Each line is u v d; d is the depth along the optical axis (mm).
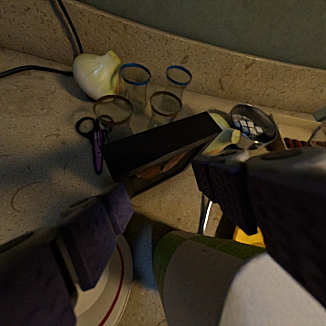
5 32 257
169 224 197
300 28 256
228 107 355
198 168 68
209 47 263
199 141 125
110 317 135
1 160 189
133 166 98
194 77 316
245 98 369
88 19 233
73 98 261
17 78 254
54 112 239
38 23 242
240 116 309
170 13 233
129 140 107
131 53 273
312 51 288
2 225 161
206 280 58
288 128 363
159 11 231
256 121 303
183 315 61
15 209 169
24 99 238
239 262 54
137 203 201
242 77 316
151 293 160
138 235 183
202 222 205
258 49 280
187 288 66
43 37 258
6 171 185
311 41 274
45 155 203
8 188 177
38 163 196
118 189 73
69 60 289
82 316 139
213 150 225
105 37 252
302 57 297
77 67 210
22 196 176
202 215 213
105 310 139
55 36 256
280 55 291
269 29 254
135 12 233
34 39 262
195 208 216
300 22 249
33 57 285
